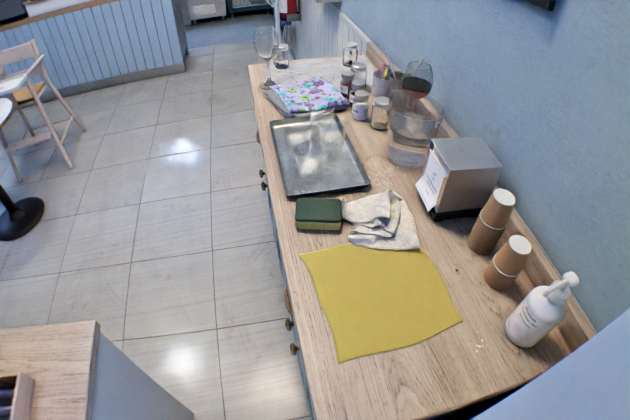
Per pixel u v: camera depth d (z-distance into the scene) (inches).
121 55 120.68
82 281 67.38
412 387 21.17
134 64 124.78
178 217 79.61
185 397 52.65
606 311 19.55
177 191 85.46
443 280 26.59
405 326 24.14
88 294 65.31
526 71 23.92
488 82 28.94
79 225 78.13
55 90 90.07
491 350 22.54
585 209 20.77
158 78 130.61
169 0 110.65
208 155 94.88
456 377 21.43
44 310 62.24
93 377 23.30
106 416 23.83
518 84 25.19
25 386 20.64
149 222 78.62
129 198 84.14
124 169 91.98
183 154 95.54
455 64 33.41
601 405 5.06
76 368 23.01
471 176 27.08
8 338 24.15
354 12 59.24
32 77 115.66
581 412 5.54
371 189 33.56
